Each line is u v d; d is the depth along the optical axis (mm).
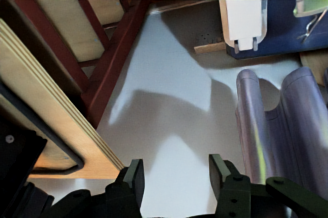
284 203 102
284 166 448
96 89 454
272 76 671
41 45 409
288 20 472
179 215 493
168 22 1069
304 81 428
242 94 441
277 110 535
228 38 500
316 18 457
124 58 561
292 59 691
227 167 146
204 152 574
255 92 436
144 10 704
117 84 870
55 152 378
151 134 662
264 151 348
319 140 340
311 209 90
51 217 98
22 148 301
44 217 98
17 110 302
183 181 541
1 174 273
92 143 337
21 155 312
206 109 662
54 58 428
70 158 386
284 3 449
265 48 527
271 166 336
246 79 458
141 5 684
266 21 461
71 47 575
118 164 395
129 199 98
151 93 779
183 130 637
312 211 89
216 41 810
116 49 535
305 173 344
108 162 376
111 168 391
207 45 813
